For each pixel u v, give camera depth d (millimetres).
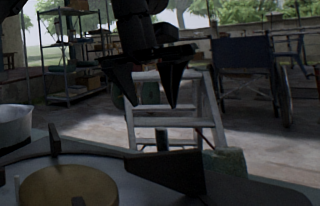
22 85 4686
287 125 2326
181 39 6913
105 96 4501
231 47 2720
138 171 222
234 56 2705
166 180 222
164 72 390
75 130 2904
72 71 4091
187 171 223
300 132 2312
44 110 3918
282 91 2270
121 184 257
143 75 1459
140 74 1508
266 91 3823
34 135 646
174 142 1644
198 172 223
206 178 256
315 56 6218
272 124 2556
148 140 1713
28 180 236
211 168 357
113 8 457
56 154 301
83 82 4573
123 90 466
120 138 2555
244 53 2653
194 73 1367
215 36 4199
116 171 281
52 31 20562
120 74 472
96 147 355
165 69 386
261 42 2569
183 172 223
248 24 7057
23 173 296
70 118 3382
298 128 2403
